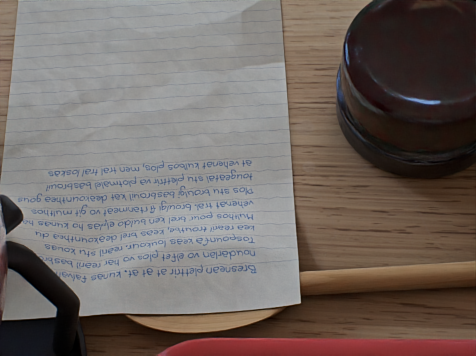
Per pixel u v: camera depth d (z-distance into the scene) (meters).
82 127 0.507
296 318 0.451
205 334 0.449
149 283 0.452
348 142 0.497
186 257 0.459
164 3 0.546
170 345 0.447
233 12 0.540
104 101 0.515
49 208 0.483
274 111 0.507
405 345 0.354
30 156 0.500
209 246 0.461
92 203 0.485
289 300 0.442
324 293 0.450
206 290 0.451
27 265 0.359
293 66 0.522
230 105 0.510
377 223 0.473
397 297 0.454
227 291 0.450
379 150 0.476
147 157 0.497
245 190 0.485
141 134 0.504
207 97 0.513
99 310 0.443
